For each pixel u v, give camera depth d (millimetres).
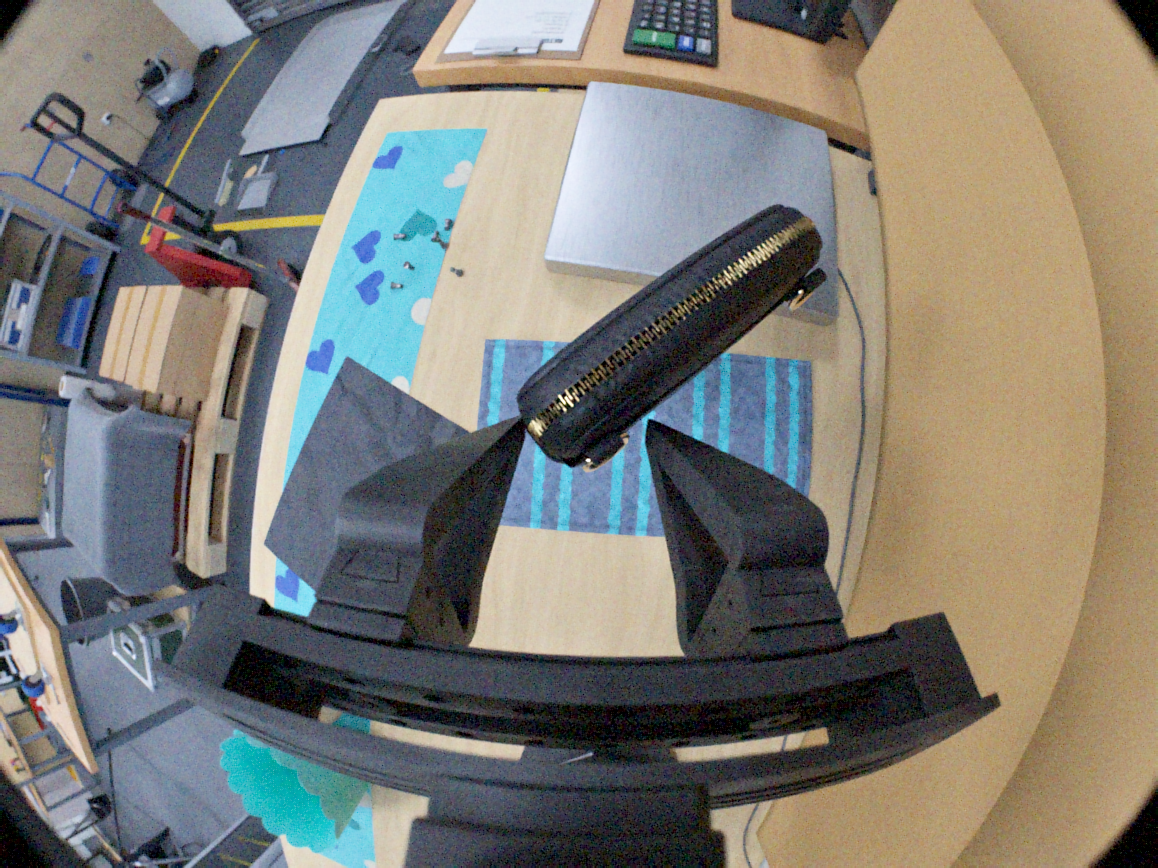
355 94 1529
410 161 478
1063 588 68
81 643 818
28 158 730
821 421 417
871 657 55
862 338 417
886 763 50
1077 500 70
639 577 417
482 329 450
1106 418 61
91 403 963
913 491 167
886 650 55
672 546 113
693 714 56
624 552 420
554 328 444
